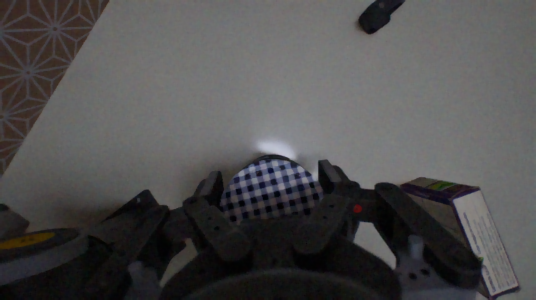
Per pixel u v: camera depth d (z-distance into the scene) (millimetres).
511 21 261
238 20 272
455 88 261
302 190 151
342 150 263
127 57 275
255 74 269
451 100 261
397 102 263
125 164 271
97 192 271
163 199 268
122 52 275
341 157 263
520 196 255
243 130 268
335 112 265
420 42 264
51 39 244
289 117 266
